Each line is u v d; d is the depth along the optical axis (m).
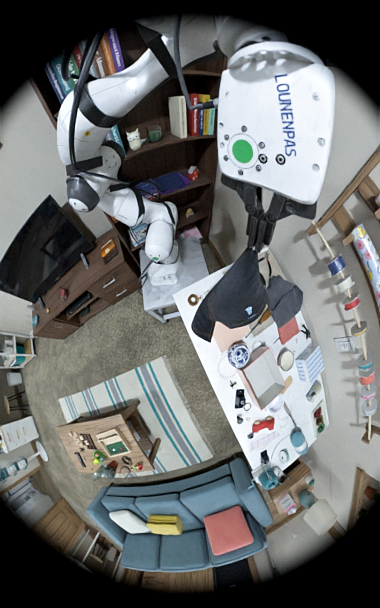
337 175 0.160
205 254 1.524
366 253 0.149
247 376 0.544
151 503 0.549
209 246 1.547
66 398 1.148
